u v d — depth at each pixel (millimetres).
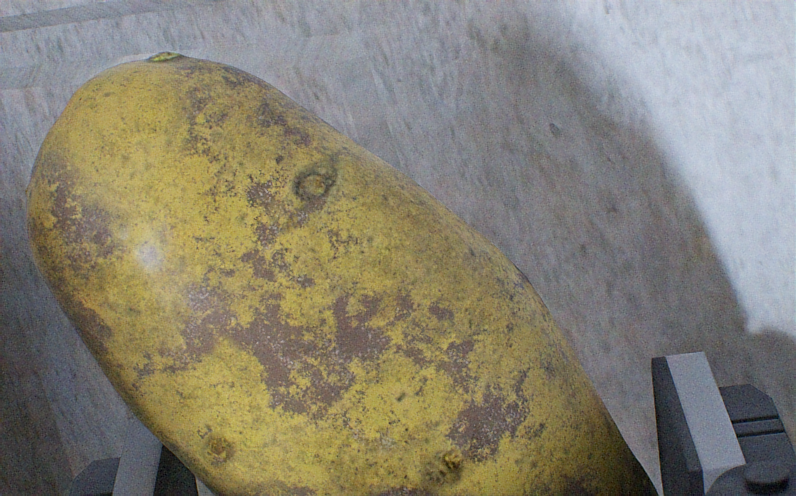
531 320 276
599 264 336
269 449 269
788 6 281
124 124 266
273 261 263
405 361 267
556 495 273
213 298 264
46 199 269
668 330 328
